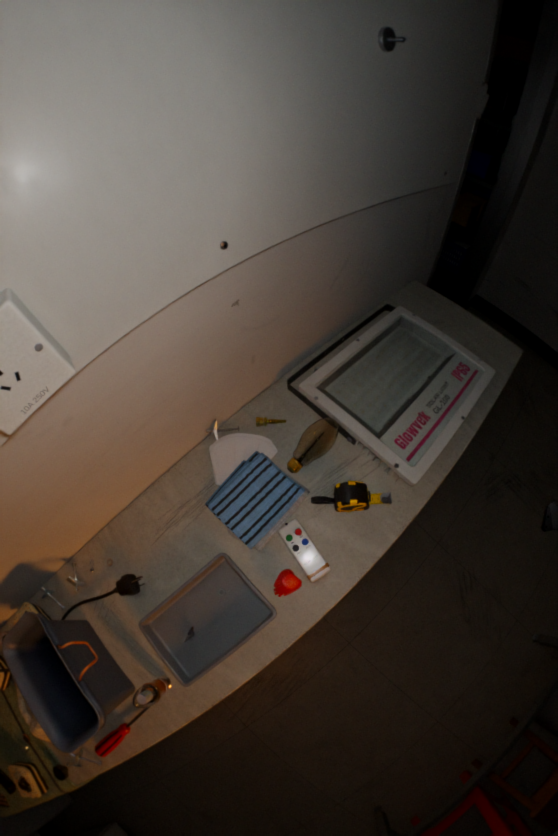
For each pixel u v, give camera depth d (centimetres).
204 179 18.2
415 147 28.3
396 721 81.3
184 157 15.6
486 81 24.3
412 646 95.6
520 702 73.4
